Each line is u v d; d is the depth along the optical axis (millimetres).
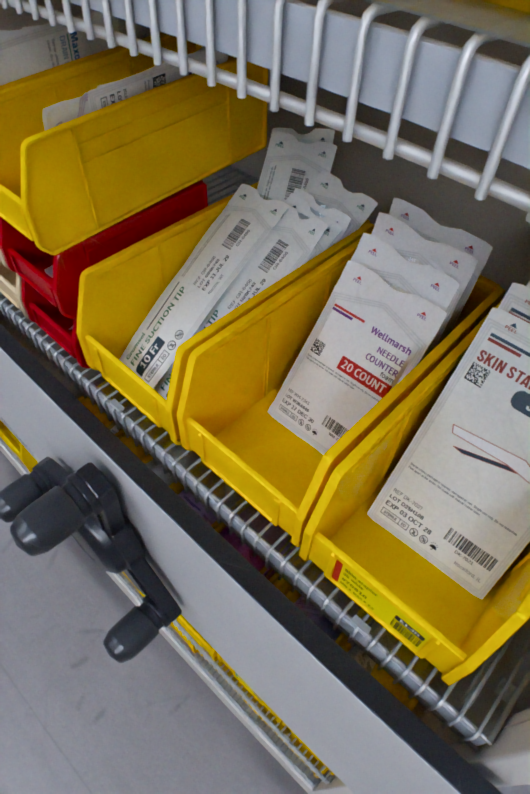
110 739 1445
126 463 488
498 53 491
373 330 452
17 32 431
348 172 699
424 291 445
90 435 507
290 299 454
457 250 433
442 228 451
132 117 422
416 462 416
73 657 1581
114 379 507
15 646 1593
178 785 1382
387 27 136
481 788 334
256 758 1428
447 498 406
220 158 522
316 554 394
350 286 465
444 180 609
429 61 131
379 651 395
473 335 421
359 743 447
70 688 1525
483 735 357
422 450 412
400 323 441
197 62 188
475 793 333
